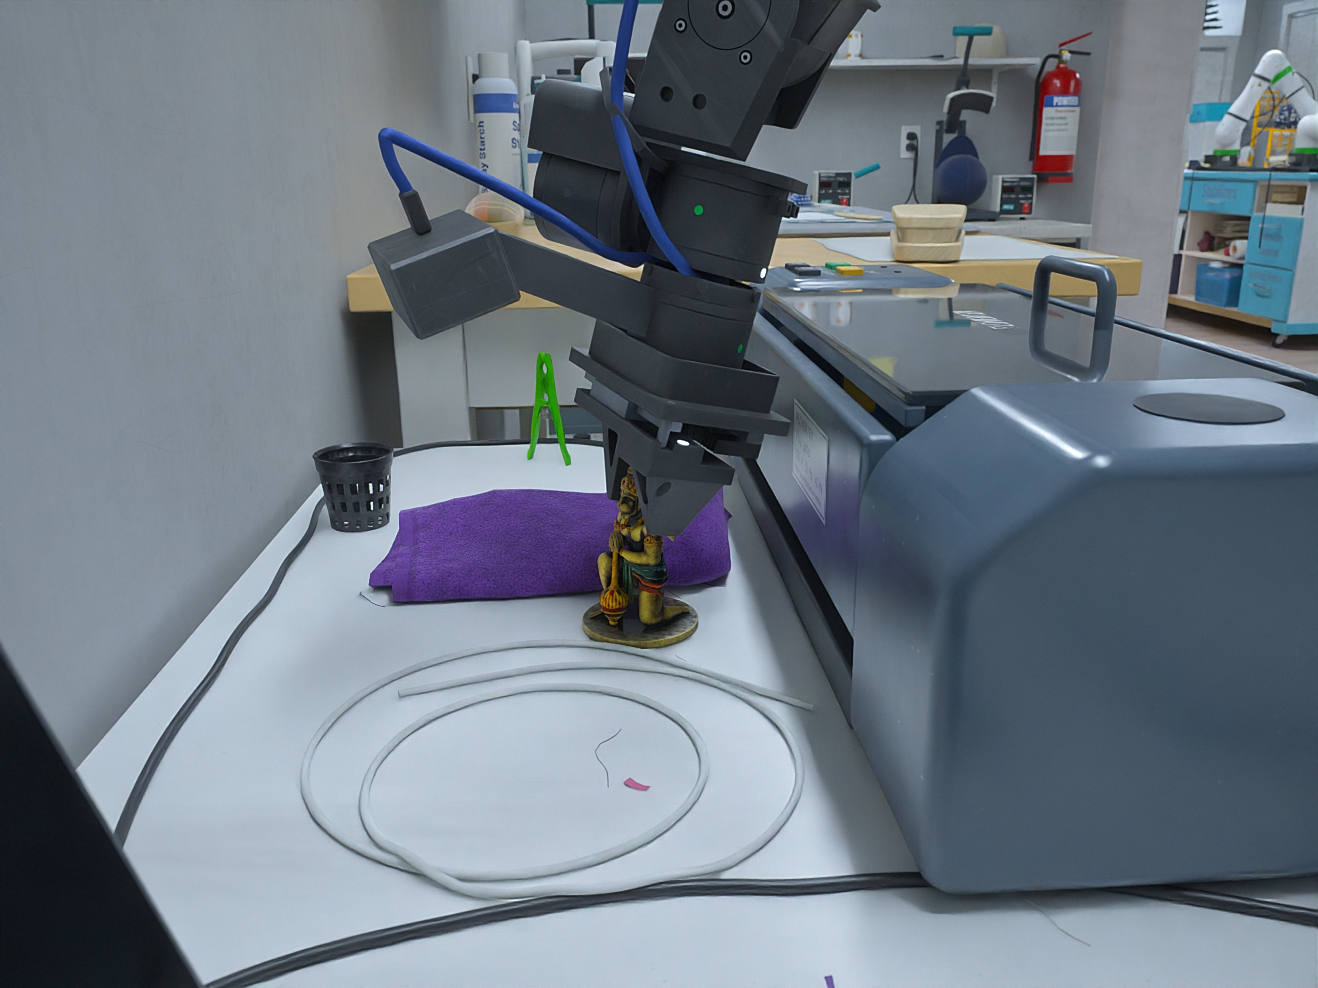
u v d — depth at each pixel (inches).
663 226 18.84
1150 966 12.34
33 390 16.65
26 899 6.74
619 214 18.87
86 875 7.35
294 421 30.73
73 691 17.61
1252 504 11.66
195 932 13.10
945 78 153.28
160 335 21.52
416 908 13.47
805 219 55.92
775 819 15.19
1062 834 12.81
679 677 19.42
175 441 22.12
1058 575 11.78
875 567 14.76
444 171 63.00
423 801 15.74
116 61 19.90
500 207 47.28
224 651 20.29
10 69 16.26
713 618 21.91
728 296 18.77
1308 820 12.96
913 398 15.52
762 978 12.24
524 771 16.48
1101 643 12.06
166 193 22.04
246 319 26.81
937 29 151.24
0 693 7.13
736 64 16.83
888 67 148.96
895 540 13.78
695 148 17.81
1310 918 12.90
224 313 25.24
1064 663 12.11
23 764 7.11
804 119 153.84
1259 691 12.37
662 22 17.11
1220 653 12.19
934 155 152.69
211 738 17.56
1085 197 159.50
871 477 15.34
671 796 15.78
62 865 7.16
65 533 17.50
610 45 78.22
